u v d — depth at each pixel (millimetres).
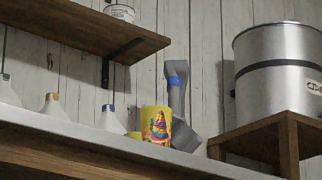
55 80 2373
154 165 1783
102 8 2588
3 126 1545
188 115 2707
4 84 1992
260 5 3153
